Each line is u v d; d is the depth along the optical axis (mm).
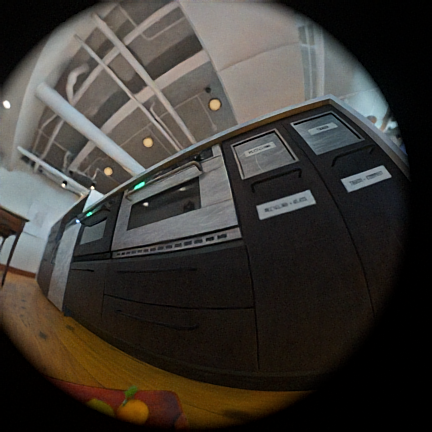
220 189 452
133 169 3253
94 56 1347
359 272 170
